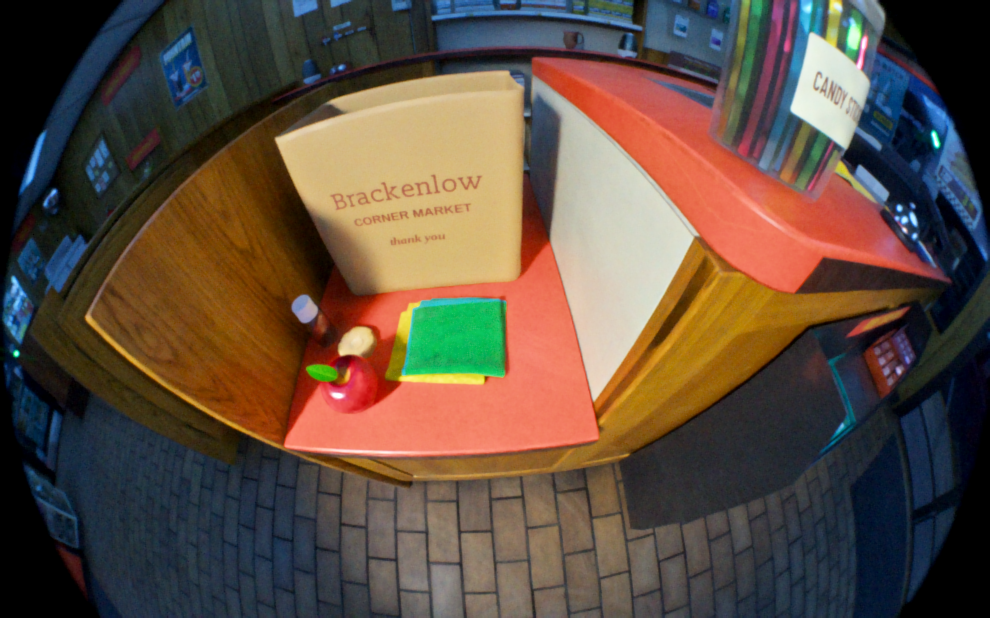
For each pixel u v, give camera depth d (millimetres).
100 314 79
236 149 231
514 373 381
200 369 201
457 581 653
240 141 234
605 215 269
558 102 350
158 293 148
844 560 350
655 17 991
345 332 427
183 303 182
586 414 345
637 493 613
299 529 708
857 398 251
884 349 264
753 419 277
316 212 325
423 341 395
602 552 686
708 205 124
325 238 361
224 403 229
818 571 397
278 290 352
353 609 564
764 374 264
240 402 256
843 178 197
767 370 259
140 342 125
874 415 704
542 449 332
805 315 172
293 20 831
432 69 1143
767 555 546
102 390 272
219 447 751
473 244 406
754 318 165
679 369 220
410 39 1162
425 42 1194
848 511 492
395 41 1155
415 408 356
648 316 209
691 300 153
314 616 520
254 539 650
